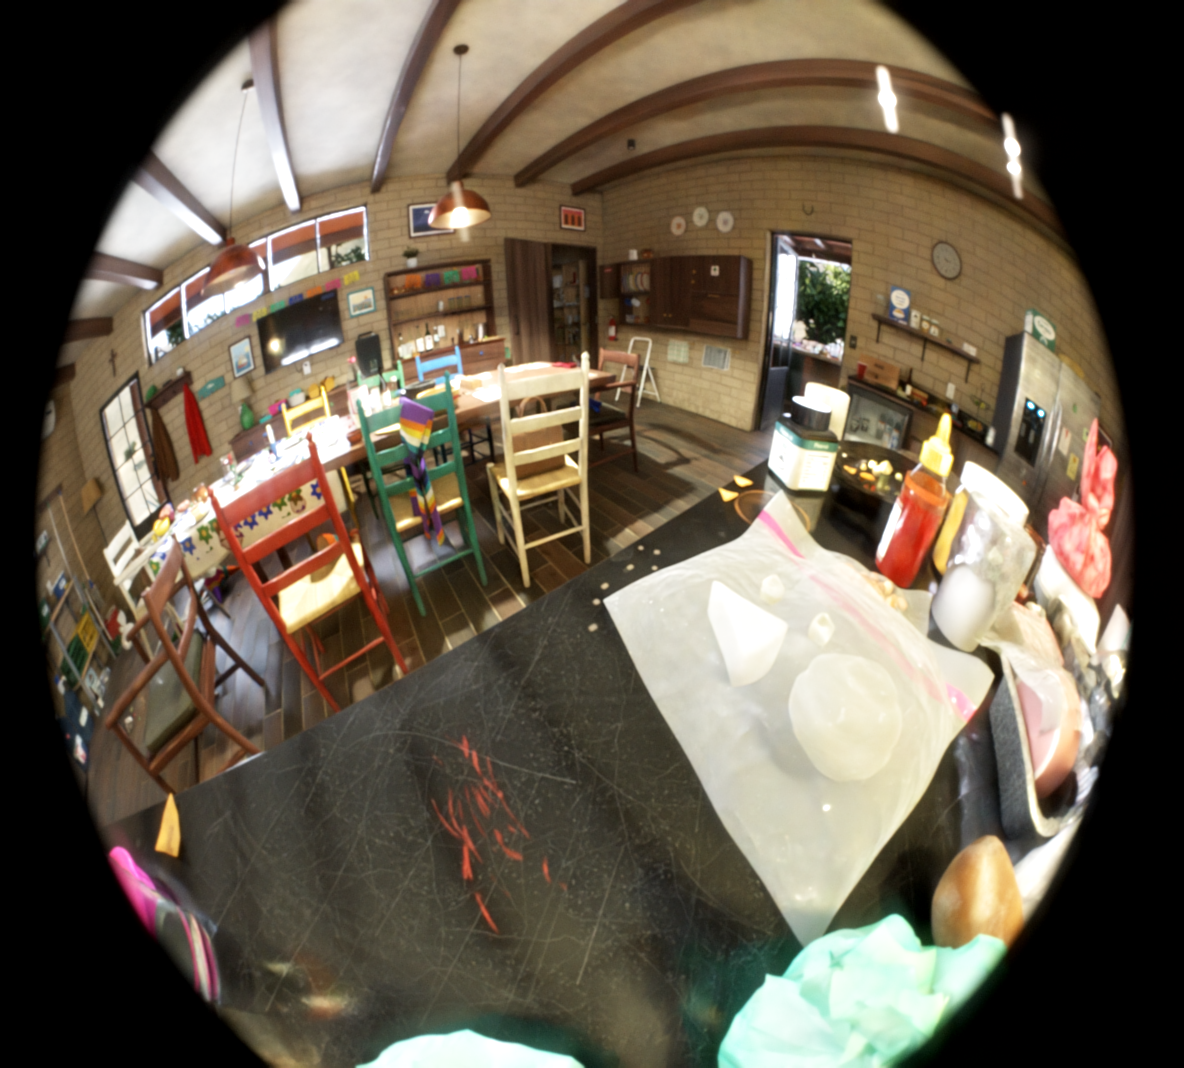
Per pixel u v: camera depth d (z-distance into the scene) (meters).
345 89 0.614
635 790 0.157
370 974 0.063
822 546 0.314
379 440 1.249
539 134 1.989
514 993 0.074
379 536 2.082
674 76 1.076
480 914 0.104
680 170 2.676
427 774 0.160
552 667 0.223
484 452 3.158
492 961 0.085
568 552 1.886
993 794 0.067
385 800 0.143
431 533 2.084
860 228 1.599
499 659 0.228
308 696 1.098
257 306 1.801
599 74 1.137
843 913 0.077
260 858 0.085
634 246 3.721
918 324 1.495
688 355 3.811
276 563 1.858
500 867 0.124
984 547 0.142
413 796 0.148
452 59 0.769
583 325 5.551
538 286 3.696
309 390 2.351
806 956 0.056
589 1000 0.072
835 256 3.465
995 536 0.129
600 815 0.147
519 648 0.236
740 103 1.203
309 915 0.074
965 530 0.169
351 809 0.133
